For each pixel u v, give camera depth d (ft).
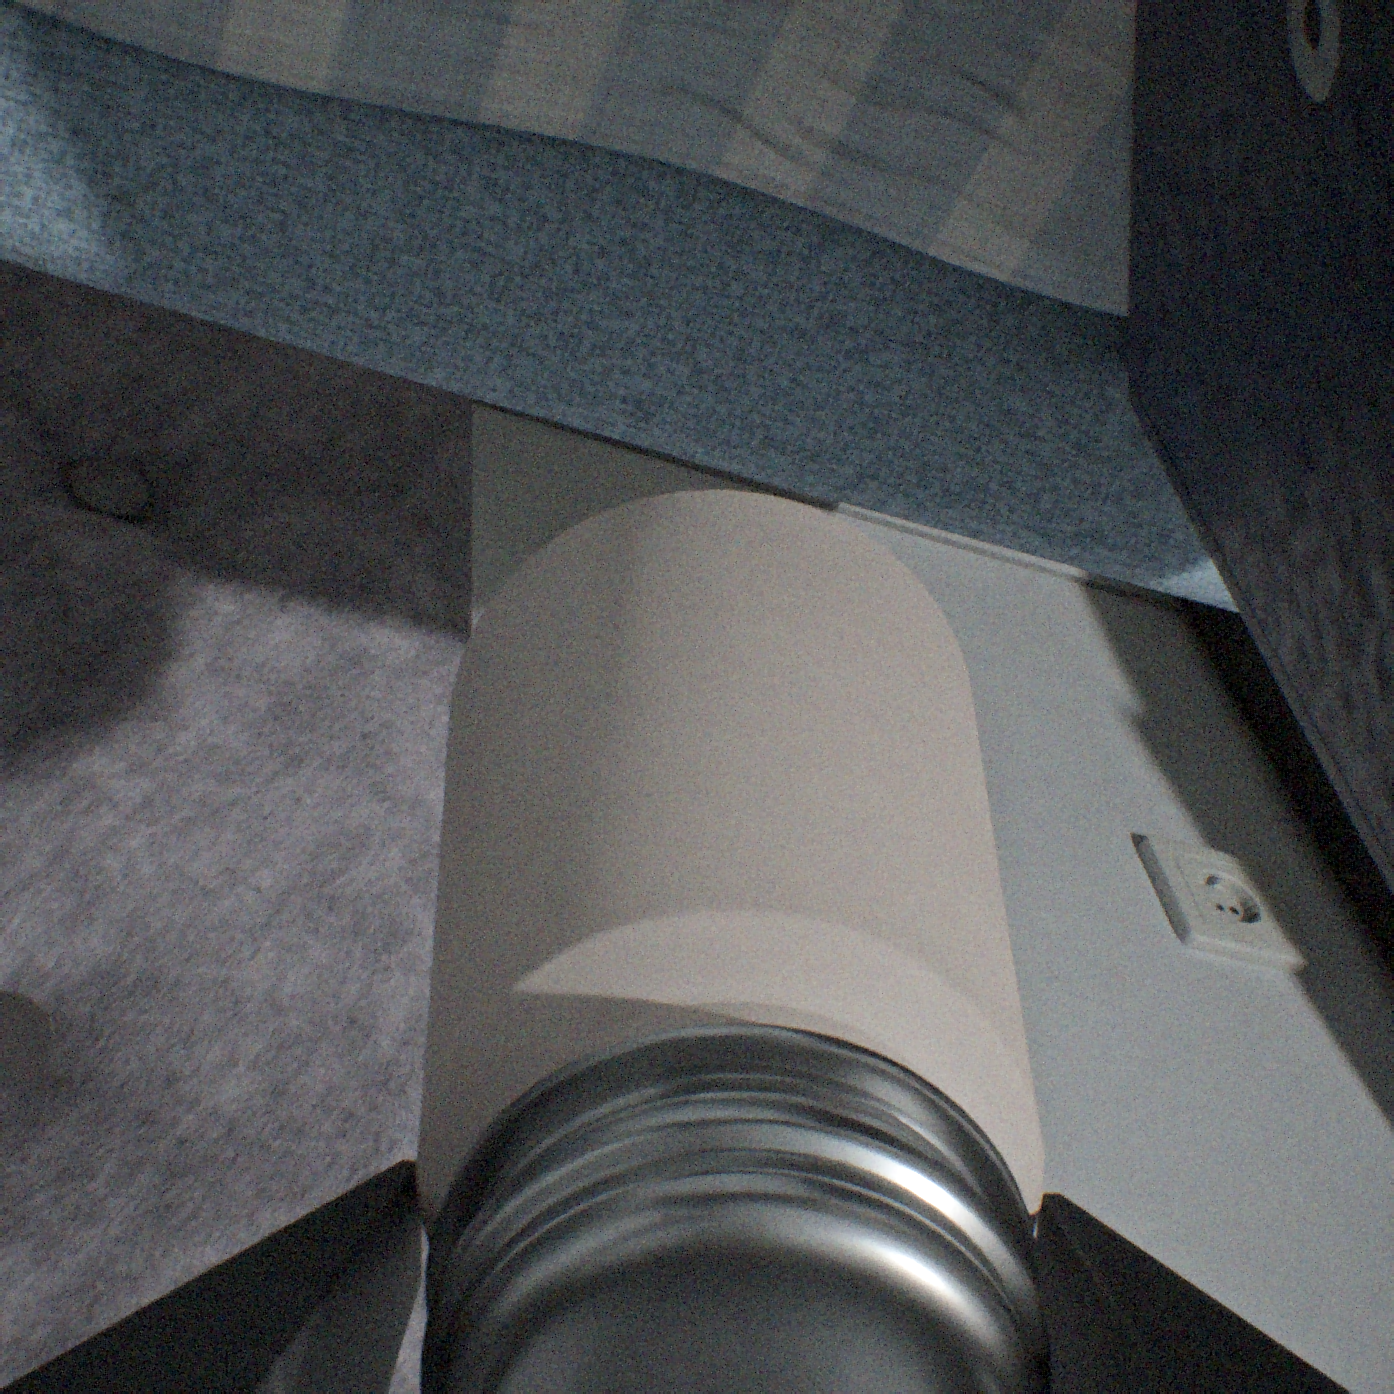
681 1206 0.369
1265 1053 3.390
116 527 1.978
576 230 0.940
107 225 0.909
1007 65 0.912
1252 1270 2.950
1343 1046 3.504
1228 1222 3.010
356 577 2.041
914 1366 0.376
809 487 1.059
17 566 1.858
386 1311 0.462
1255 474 0.831
